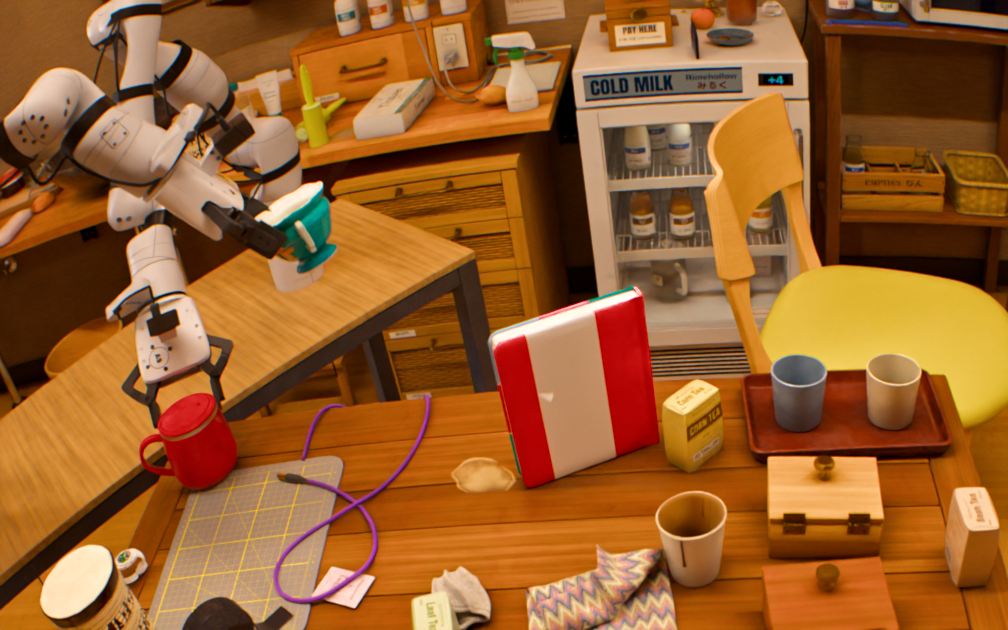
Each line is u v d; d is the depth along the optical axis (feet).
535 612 3.394
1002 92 7.107
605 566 3.282
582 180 8.101
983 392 5.417
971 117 7.476
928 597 3.349
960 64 7.078
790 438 3.863
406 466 3.941
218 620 3.173
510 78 5.941
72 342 8.115
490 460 3.921
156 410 3.788
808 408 3.780
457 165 6.307
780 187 5.799
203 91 3.946
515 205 6.529
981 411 5.393
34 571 4.147
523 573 3.529
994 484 7.098
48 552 4.170
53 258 8.139
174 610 3.533
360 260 5.374
